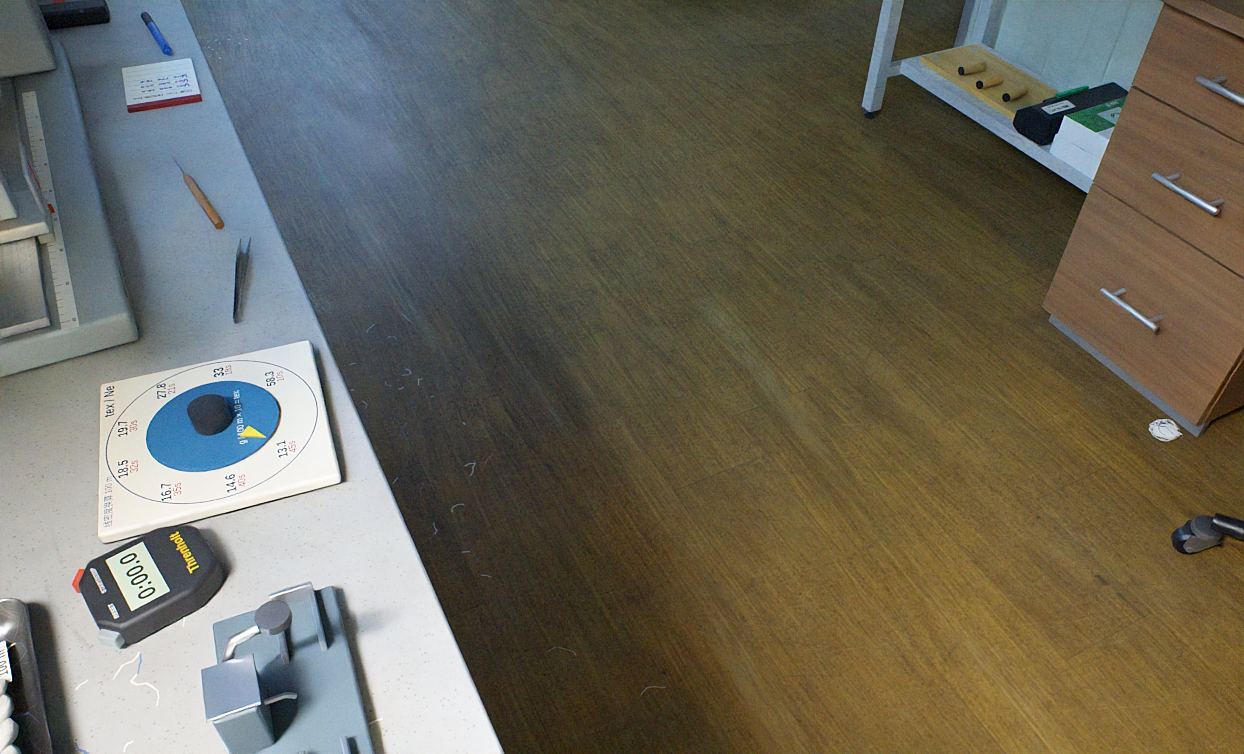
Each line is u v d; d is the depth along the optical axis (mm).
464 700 544
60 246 785
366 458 675
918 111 2788
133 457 651
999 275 2208
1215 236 1639
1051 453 1799
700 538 1625
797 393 1895
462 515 1644
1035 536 1653
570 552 1595
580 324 2028
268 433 666
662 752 1348
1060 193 2482
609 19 3195
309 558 611
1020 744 1375
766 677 1439
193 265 831
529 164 2497
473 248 2216
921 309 2106
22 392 711
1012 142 2384
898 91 2878
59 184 853
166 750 517
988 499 1710
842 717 1396
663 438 1793
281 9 3164
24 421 690
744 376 1926
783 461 1761
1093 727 1398
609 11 3244
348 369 1902
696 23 3195
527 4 3264
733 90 2846
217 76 2800
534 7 3247
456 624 1487
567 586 1545
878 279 2181
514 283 2124
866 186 2474
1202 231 1658
